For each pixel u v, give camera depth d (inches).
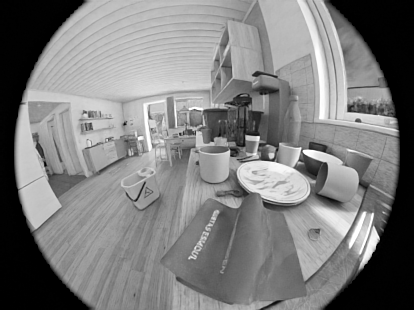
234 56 20.37
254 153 15.28
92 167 62.93
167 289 11.60
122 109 122.27
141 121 135.51
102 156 75.17
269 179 8.34
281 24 9.05
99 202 37.89
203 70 71.39
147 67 52.94
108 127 95.80
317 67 7.74
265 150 11.78
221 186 8.70
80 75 25.17
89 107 60.28
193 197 7.39
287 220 4.28
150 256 20.59
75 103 41.47
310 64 8.62
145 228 31.30
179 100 139.97
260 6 9.74
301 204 5.07
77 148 50.56
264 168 10.47
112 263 13.21
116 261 14.53
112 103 97.36
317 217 3.55
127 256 17.88
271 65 18.84
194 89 122.91
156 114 281.96
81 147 55.17
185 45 38.04
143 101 126.12
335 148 8.19
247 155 16.09
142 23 16.71
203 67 66.15
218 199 7.10
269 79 13.76
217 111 23.87
